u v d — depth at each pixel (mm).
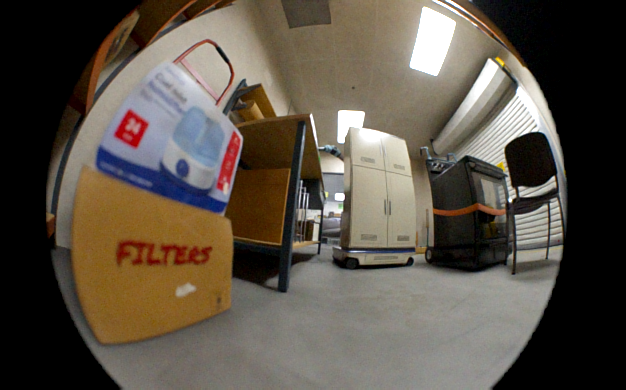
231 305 360
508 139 575
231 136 407
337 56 1512
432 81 1354
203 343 159
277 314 367
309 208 2299
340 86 2114
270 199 774
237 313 323
